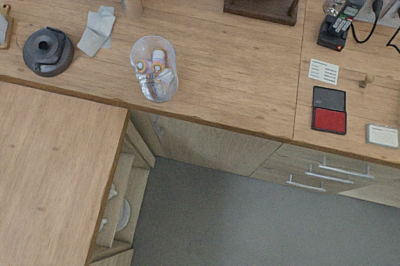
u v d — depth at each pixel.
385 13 0.956
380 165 0.971
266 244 1.656
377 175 1.083
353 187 1.337
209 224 1.681
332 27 0.922
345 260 1.641
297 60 0.956
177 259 1.624
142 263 1.614
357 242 1.670
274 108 0.905
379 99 0.921
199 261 1.623
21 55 0.940
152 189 1.732
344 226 1.694
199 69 0.939
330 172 1.188
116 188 1.266
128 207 1.541
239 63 0.948
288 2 0.985
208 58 0.951
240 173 1.618
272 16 0.968
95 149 0.906
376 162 0.892
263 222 1.691
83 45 0.905
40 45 0.889
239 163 1.399
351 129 0.890
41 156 0.896
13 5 0.995
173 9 1.003
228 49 0.962
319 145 0.873
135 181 1.627
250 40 0.974
